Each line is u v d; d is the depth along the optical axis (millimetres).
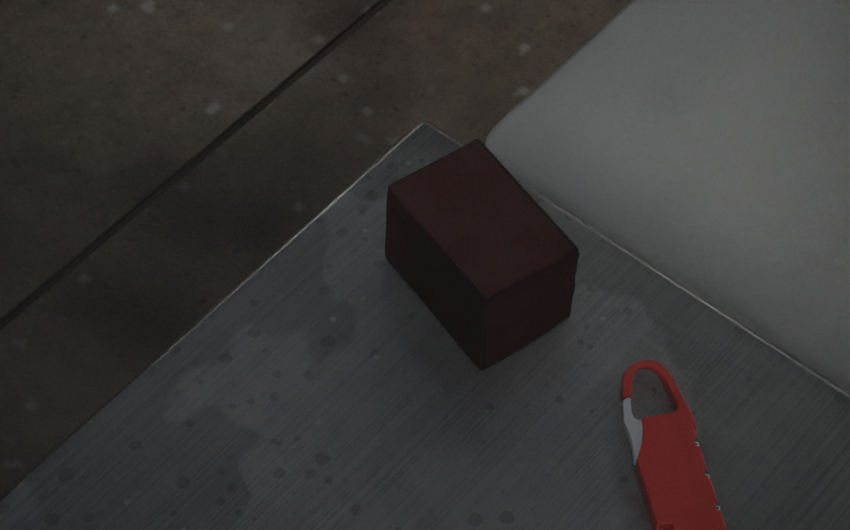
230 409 933
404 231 951
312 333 958
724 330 965
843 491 916
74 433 925
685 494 902
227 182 2126
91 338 2009
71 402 1965
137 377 943
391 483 912
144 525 897
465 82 2215
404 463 919
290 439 925
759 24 1129
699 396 943
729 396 944
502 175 949
